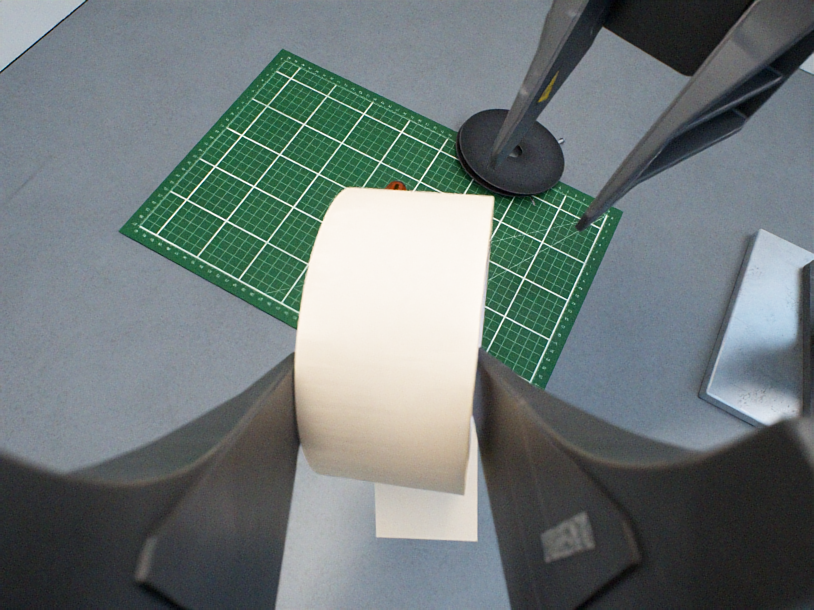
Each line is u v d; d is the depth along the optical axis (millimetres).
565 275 579
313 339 130
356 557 462
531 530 98
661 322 570
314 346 130
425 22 711
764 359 545
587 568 72
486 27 716
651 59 717
